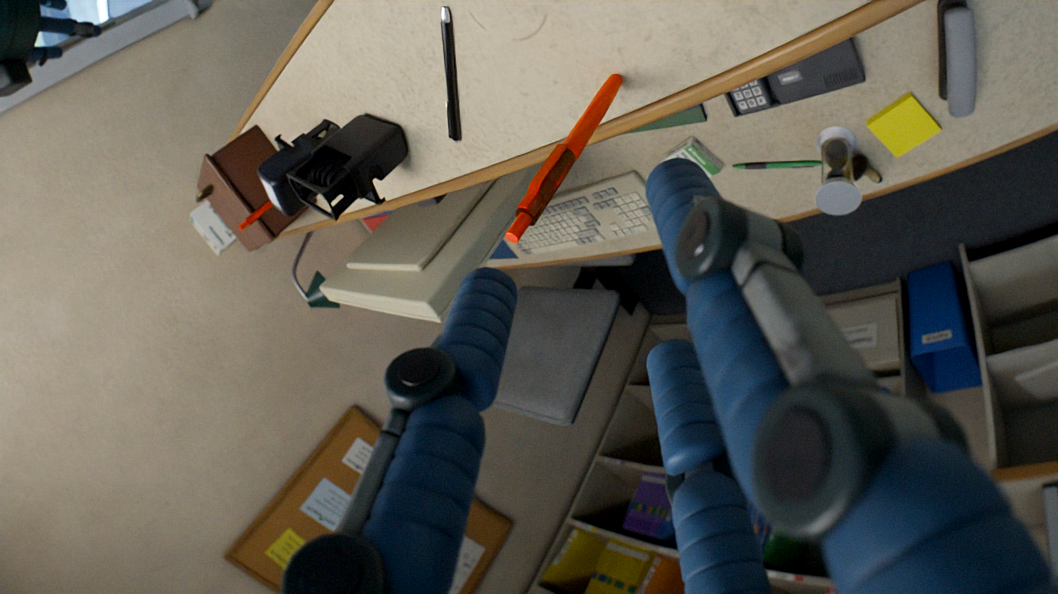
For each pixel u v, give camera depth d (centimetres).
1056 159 99.4
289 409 103.4
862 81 52.8
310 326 121.0
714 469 7.5
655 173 10.7
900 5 21.5
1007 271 108.5
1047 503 46.0
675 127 72.4
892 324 127.7
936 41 48.7
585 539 124.3
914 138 53.1
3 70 25.9
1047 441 72.0
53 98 98.6
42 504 48.3
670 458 7.9
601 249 93.9
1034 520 55.4
